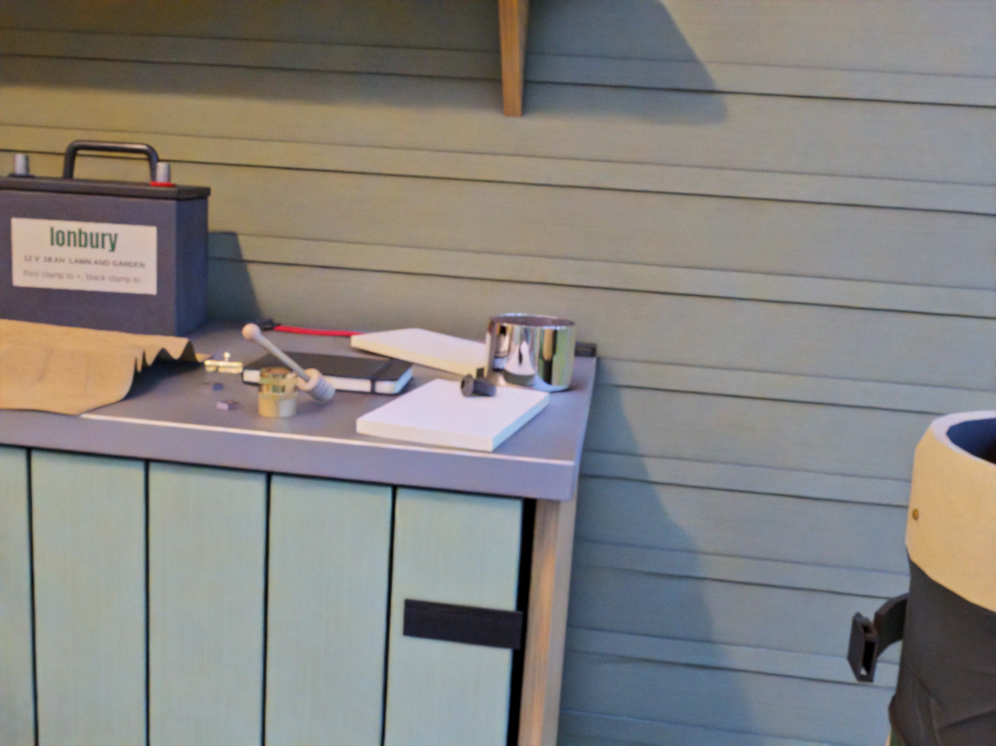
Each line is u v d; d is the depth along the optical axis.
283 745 0.801
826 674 1.245
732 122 1.147
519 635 0.755
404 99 1.191
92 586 0.798
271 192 1.232
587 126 1.169
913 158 1.128
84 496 0.785
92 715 0.819
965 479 0.594
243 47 1.202
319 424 0.779
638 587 1.260
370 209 1.220
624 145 1.167
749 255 1.171
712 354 1.197
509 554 0.747
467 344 1.105
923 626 0.645
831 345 1.176
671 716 1.285
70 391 0.815
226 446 0.753
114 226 1.063
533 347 0.930
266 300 1.258
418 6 1.170
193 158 1.234
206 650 0.795
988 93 1.102
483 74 1.170
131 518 0.783
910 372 1.170
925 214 1.137
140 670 0.806
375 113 1.198
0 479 0.792
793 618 1.241
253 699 0.797
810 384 1.184
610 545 1.252
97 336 0.937
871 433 1.188
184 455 0.759
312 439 0.743
